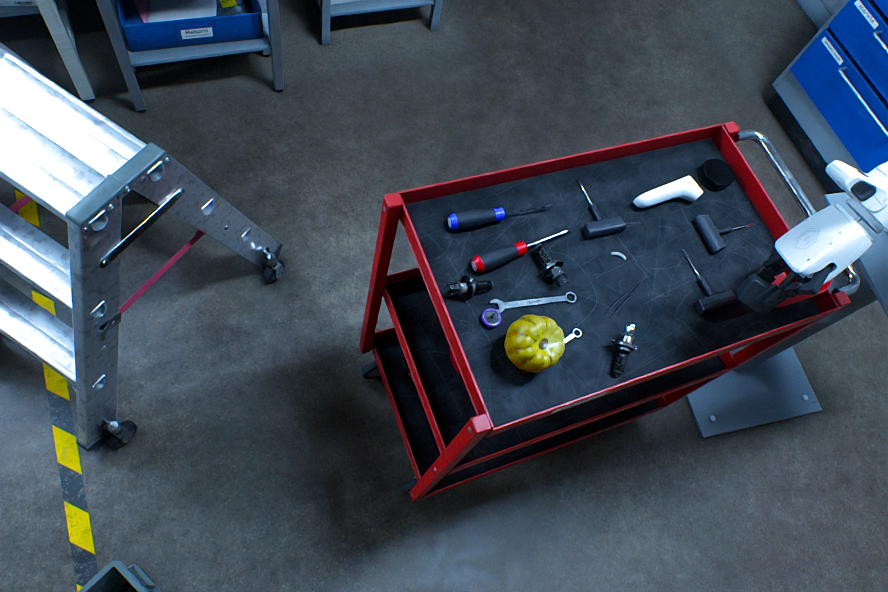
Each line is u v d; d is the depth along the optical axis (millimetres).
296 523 1649
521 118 2381
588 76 2541
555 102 2447
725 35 2807
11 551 1511
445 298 1079
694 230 1242
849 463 2018
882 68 2134
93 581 1370
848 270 1228
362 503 1700
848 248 891
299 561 1613
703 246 1229
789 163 2541
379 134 2228
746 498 1904
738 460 1952
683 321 1147
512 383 1036
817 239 921
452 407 1335
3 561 1500
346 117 2234
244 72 2235
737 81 2692
